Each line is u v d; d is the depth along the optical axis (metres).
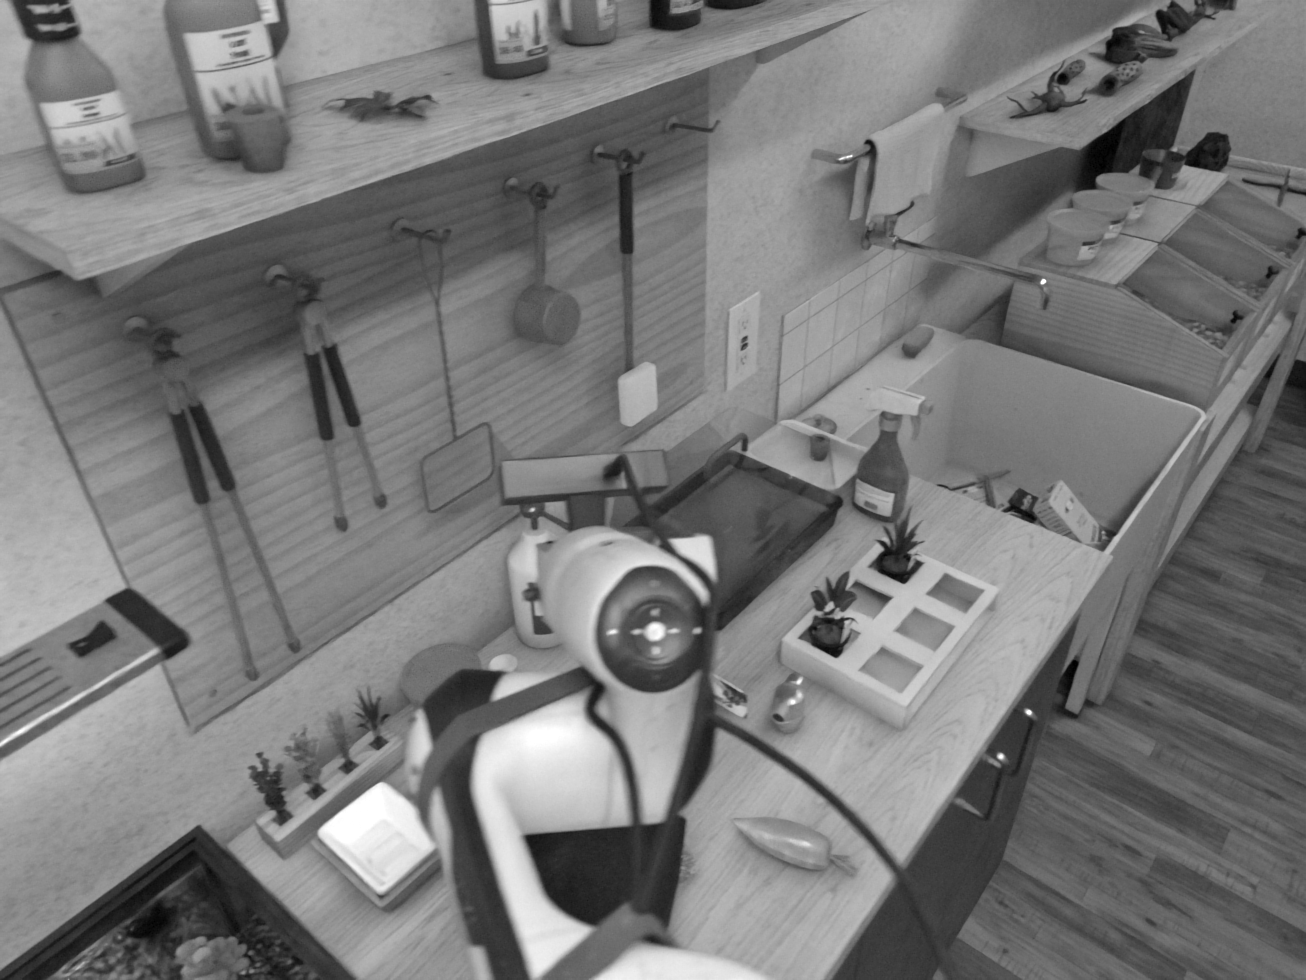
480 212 1.077
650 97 1.223
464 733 0.565
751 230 1.542
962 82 1.934
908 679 1.308
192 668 1.008
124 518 0.890
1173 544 2.737
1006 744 1.495
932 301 2.240
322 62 0.894
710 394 1.629
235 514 0.926
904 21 1.672
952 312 2.365
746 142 1.445
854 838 1.126
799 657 1.303
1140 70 2.141
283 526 1.029
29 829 0.953
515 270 1.150
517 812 0.578
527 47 0.884
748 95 1.407
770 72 1.428
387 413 1.079
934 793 1.173
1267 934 1.978
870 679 1.253
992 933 1.977
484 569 1.336
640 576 0.568
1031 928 1.985
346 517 1.026
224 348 0.904
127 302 0.822
